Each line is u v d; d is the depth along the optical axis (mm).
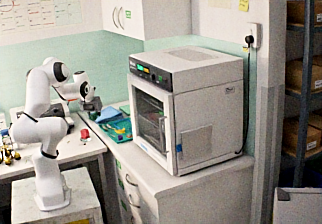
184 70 1658
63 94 2149
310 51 1674
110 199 2607
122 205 2346
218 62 1741
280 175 2267
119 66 2912
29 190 1758
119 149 2180
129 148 2184
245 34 1818
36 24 2527
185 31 2240
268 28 1659
